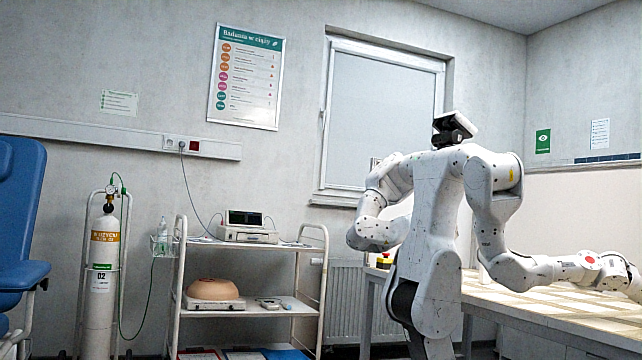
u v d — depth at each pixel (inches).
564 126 135.28
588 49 129.73
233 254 111.59
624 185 73.66
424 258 53.81
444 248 52.89
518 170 48.98
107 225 88.08
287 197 117.50
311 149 120.57
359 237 58.74
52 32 98.10
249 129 114.42
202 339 107.86
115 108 102.58
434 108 139.72
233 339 110.68
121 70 103.41
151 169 105.12
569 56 135.71
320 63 122.59
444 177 54.24
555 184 86.35
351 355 122.40
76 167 99.05
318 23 122.85
